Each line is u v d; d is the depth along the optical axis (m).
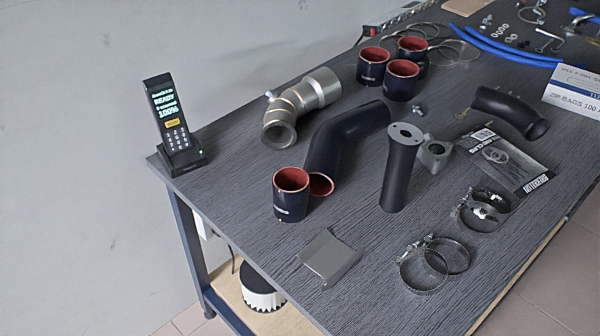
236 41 1.179
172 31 1.033
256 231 0.928
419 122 1.161
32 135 0.932
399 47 1.254
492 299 0.815
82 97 0.966
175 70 1.096
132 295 1.429
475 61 1.358
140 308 1.493
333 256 0.883
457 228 0.927
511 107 1.113
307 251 0.884
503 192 0.994
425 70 1.278
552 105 1.208
